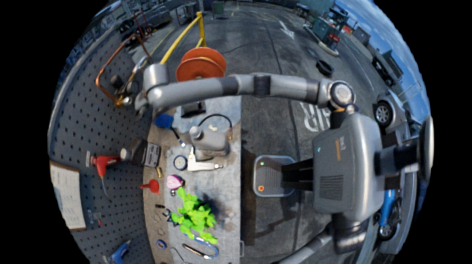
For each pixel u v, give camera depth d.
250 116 1.560
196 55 0.619
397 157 0.086
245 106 1.597
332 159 0.280
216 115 0.593
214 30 2.271
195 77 0.662
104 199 0.198
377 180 0.147
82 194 0.096
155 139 0.544
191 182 0.503
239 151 0.554
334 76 2.040
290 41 2.294
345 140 0.232
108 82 0.211
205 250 0.409
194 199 0.305
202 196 0.489
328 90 0.276
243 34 2.221
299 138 1.519
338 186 0.236
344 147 0.235
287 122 1.571
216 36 2.150
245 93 0.385
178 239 0.413
